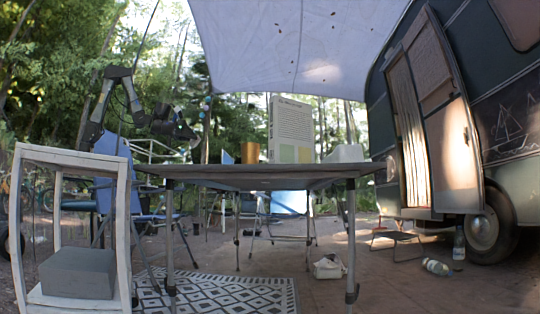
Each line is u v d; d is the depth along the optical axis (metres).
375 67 2.712
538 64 0.522
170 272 0.647
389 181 2.452
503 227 0.832
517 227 0.762
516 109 0.733
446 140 1.352
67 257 0.498
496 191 0.947
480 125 1.049
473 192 1.041
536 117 0.595
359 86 3.050
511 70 0.725
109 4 5.945
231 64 2.526
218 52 2.344
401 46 1.973
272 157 0.674
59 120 6.067
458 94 1.163
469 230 1.182
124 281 0.473
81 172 0.743
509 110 0.788
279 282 1.330
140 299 0.857
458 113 1.190
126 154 1.690
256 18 1.910
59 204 0.652
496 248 0.857
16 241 0.287
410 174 2.075
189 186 11.730
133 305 0.753
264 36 2.112
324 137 13.154
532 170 0.632
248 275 1.475
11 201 0.300
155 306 0.823
